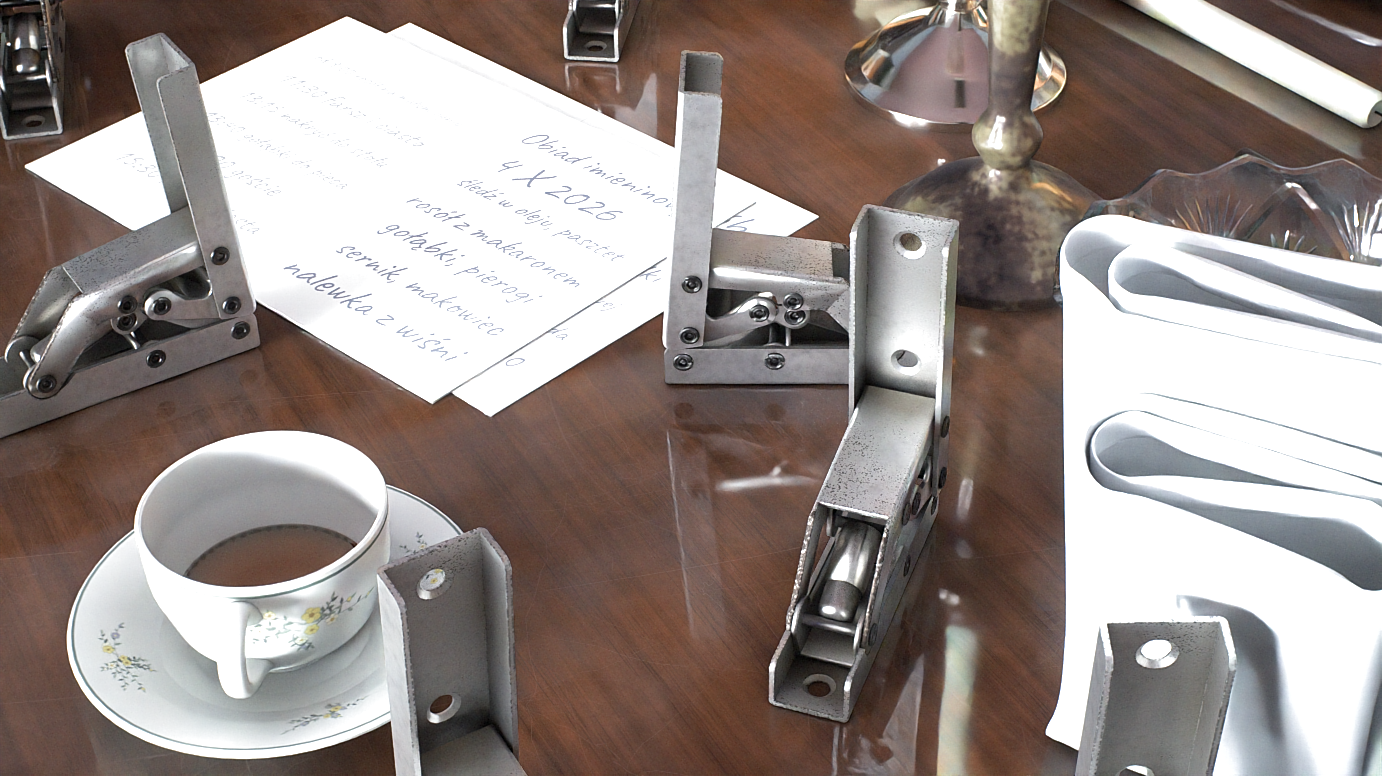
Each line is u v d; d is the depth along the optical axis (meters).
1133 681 0.611
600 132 1.092
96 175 1.066
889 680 0.779
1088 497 0.586
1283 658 0.607
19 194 1.057
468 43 1.175
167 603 0.744
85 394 0.911
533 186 1.051
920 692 0.774
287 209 1.038
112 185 1.058
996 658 0.788
